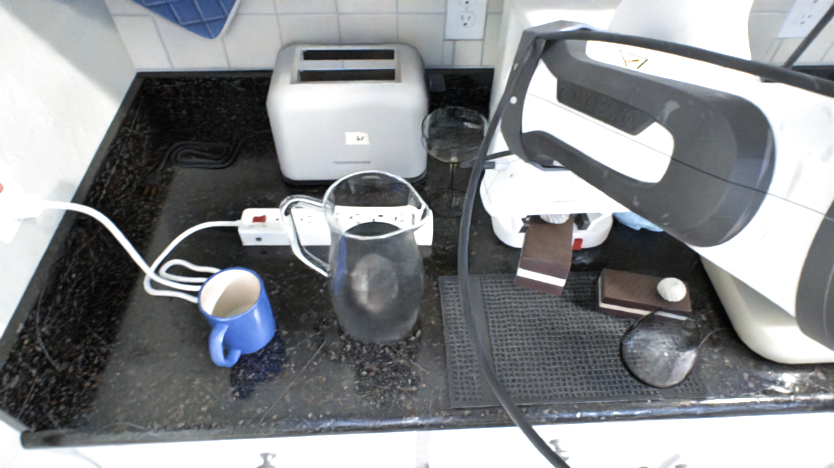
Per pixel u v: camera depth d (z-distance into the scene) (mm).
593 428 757
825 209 176
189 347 730
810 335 199
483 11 921
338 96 799
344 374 710
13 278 647
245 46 946
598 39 275
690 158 208
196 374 705
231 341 693
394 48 874
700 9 361
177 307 770
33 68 693
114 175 849
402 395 693
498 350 735
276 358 722
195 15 860
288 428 669
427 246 854
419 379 708
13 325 632
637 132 239
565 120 305
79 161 789
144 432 659
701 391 704
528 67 348
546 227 617
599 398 694
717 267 801
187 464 779
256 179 942
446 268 827
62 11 757
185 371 707
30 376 644
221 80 976
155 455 743
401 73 829
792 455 913
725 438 823
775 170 188
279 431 669
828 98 187
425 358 728
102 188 813
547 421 689
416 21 928
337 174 908
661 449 879
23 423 631
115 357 717
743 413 704
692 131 208
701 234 210
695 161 205
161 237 852
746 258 203
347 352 731
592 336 753
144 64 961
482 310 776
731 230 201
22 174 668
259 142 1006
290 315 766
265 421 668
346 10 905
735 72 350
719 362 735
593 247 861
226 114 1034
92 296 778
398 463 849
